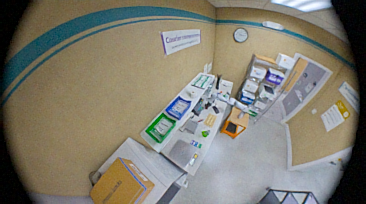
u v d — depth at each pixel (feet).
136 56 1.656
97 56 1.014
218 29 4.734
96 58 1.013
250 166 4.118
